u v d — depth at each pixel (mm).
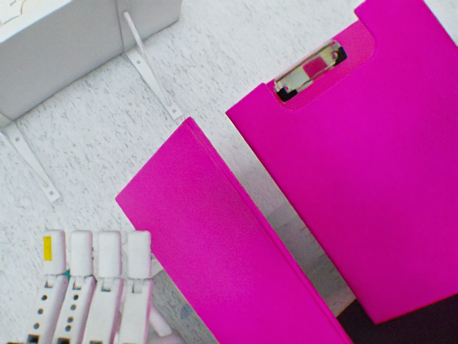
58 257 201
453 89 261
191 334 567
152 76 624
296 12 699
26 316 535
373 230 327
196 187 284
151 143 612
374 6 273
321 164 334
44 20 405
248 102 352
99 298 189
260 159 364
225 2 680
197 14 666
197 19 665
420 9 256
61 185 579
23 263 549
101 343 179
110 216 582
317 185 342
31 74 493
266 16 687
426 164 288
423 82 272
